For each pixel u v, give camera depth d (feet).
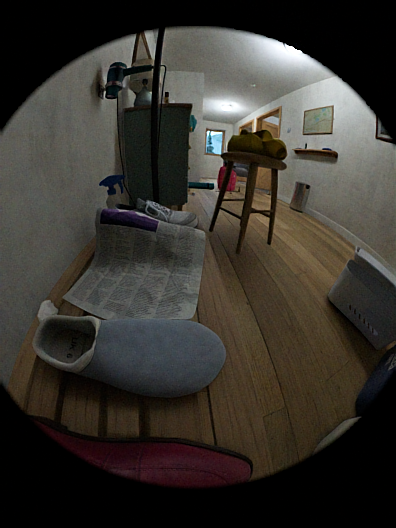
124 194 2.616
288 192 6.598
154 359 0.346
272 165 1.377
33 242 0.633
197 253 1.037
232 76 3.302
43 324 0.347
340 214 3.512
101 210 0.898
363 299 0.787
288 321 1.139
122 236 0.945
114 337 0.341
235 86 4.254
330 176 3.539
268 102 5.180
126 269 0.942
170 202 2.912
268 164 1.373
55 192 0.813
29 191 0.510
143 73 0.999
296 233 3.023
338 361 0.646
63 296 0.666
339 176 3.085
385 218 1.543
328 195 3.935
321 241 2.809
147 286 0.837
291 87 2.693
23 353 0.276
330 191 3.773
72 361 0.356
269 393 0.626
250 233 2.753
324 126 2.664
